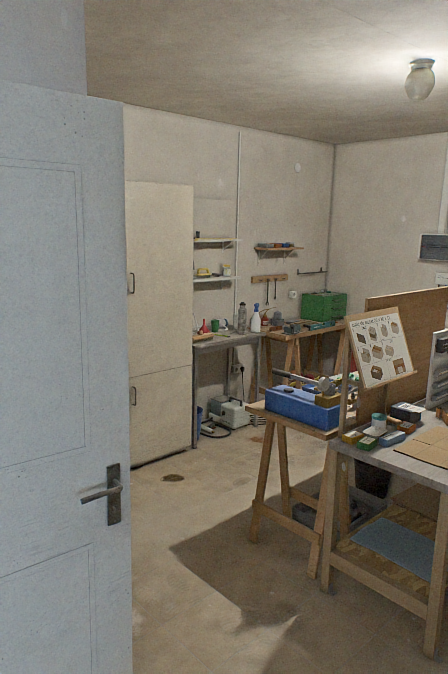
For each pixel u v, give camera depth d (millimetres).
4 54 1254
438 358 2883
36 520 1397
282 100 3532
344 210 5445
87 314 1378
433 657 2228
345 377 2425
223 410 4615
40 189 1247
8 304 1250
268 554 2891
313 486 3647
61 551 1461
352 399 2791
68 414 1397
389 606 2529
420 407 2723
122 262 1412
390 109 3749
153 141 3945
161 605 2496
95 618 1571
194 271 4434
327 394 2554
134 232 3432
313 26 2207
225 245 4624
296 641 2304
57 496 1422
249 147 4618
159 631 2341
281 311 5303
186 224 3712
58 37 1331
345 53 2544
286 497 3132
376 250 5241
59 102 1238
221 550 2916
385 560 2494
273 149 4825
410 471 2180
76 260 1332
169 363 3825
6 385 1282
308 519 3122
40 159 1235
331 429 2545
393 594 2324
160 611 2458
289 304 5370
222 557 2856
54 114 1236
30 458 1355
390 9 2025
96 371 1424
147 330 3639
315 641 2307
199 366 4663
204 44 2457
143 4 2026
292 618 2435
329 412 2503
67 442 1410
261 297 5062
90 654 1587
